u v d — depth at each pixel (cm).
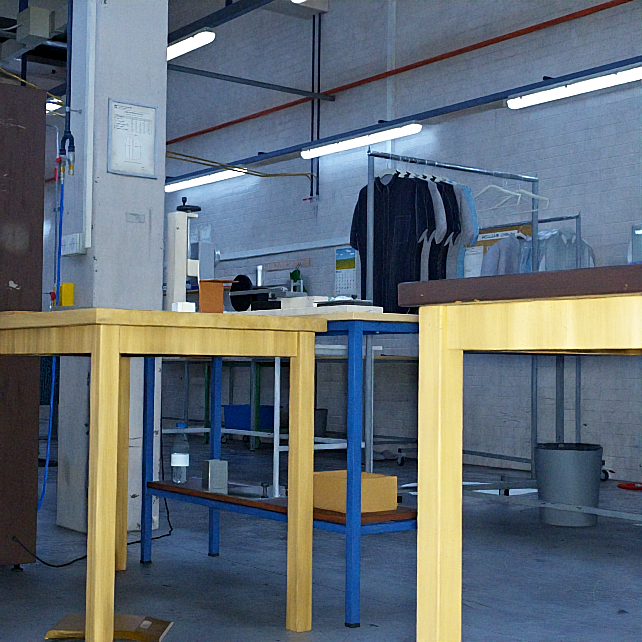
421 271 540.8
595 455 518.5
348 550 311.0
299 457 305.1
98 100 480.6
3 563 381.4
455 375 176.3
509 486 543.3
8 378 384.4
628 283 143.3
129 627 295.7
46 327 299.9
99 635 267.7
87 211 479.4
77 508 481.2
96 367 271.2
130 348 276.6
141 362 489.2
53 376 487.4
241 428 1024.3
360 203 560.7
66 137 488.0
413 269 537.0
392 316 317.1
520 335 163.1
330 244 996.2
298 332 307.3
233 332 295.0
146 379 408.7
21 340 313.3
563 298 155.1
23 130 390.2
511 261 762.6
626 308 148.2
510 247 761.6
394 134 908.7
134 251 488.7
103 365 270.4
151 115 495.1
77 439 483.8
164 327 282.5
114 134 483.8
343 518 313.8
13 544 383.8
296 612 303.3
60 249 490.0
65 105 502.1
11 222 386.6
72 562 405.1
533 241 607.7
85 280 483.2
